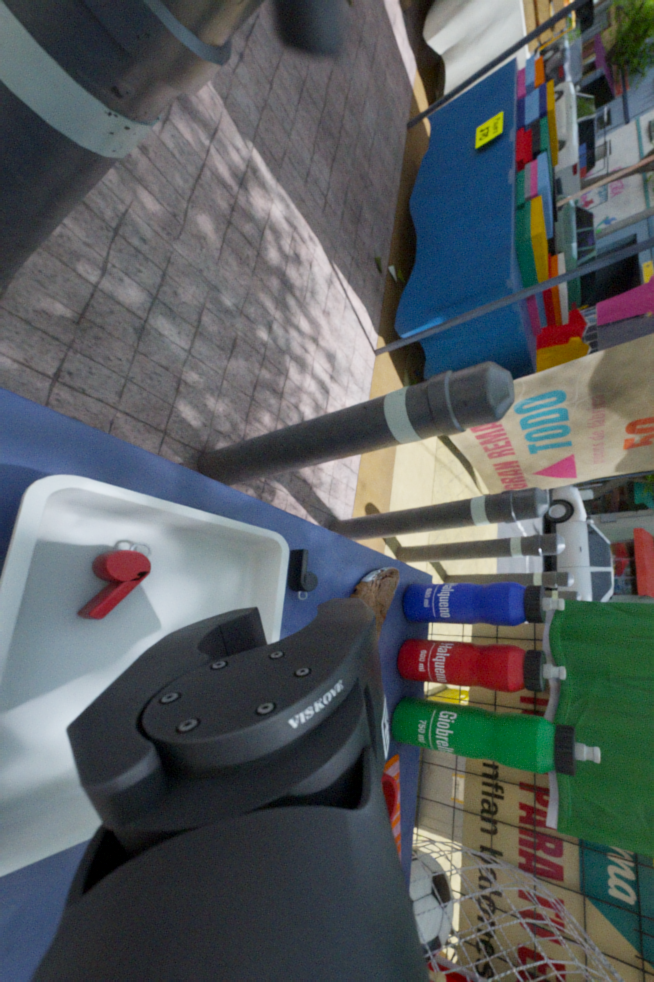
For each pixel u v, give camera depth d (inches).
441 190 76.97
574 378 76.37
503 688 16.75
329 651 4.25
